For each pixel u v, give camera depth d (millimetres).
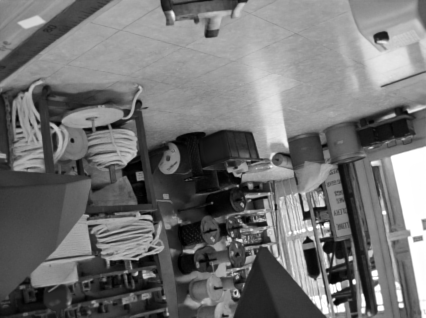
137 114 3473
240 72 3374
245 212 8598
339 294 6406
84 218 2790
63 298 3368
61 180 110
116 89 3249
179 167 4878
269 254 115
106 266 6279
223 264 5492
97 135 3475
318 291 8828
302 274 9044
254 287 100
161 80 3250
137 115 3471
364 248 5885
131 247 3417
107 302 6114
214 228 4996
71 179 115
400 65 3800
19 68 547
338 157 5535
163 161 4954
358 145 5526
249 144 5084
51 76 2820
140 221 3451
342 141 5518
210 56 3006
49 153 2844
